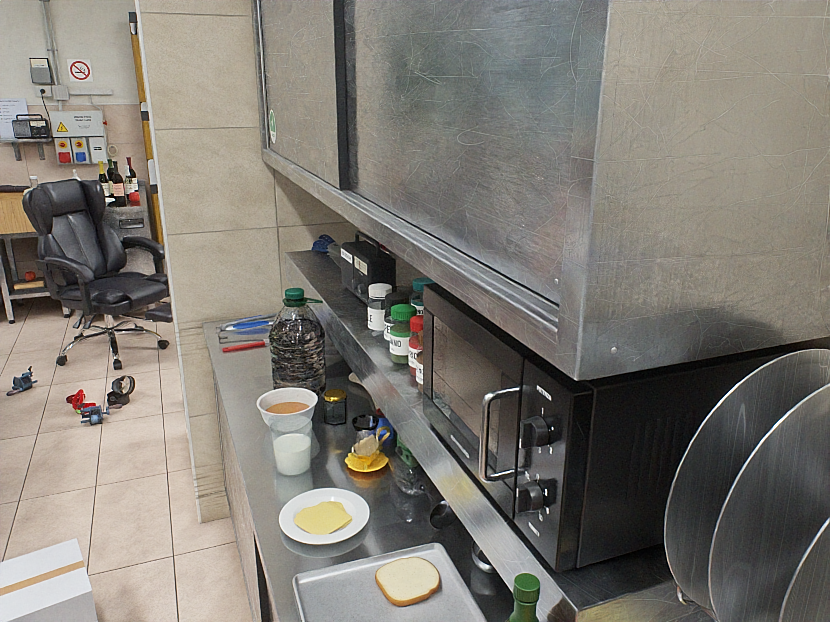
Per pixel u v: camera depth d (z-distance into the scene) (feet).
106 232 14.945
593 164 2.073
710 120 2.173
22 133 16.992
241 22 7.600
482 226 3.118
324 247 7.879
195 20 7.425
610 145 2.062
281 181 8.313
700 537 2.465
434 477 4.044
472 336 3.308
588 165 2.096
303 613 3.870
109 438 11.513
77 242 14.481
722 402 2.330
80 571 7.040
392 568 4.201
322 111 5.346
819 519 2.318
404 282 6.877
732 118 2.203
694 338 2.450
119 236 16.185
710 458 2.375
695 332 2.443
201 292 8.371
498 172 2.915
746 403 2.372
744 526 2.207
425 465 4.171
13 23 16.691
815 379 2.473
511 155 2.794
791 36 2.188
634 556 2.985
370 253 6.167
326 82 5.130
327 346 7.739
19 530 9.193
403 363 4.955
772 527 2.251
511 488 3.104
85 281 13.263
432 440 4.002
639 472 2.800
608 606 2.741
